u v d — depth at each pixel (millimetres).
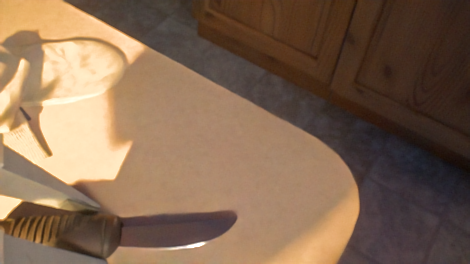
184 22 1949
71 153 408
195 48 1848
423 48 1288
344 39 1452
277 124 446
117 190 387
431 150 1572
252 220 378
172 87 468
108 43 504
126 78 472
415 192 1476
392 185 1487
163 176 399
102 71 470
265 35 1636
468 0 1140
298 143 432
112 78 465
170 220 373
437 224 1406
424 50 1290
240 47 1796
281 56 1644
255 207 386
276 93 1717
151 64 487
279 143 431
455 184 1506
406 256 1332
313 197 396
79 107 443
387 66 1392
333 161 422
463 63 1248
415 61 1327
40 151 404
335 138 1597
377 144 1592
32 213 368
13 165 301
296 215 383
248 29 1659
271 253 360
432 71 1316
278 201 391
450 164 1558
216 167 409
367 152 1567
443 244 1364
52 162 401
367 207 1428
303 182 405
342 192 401
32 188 315
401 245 1353
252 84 1739
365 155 1558
